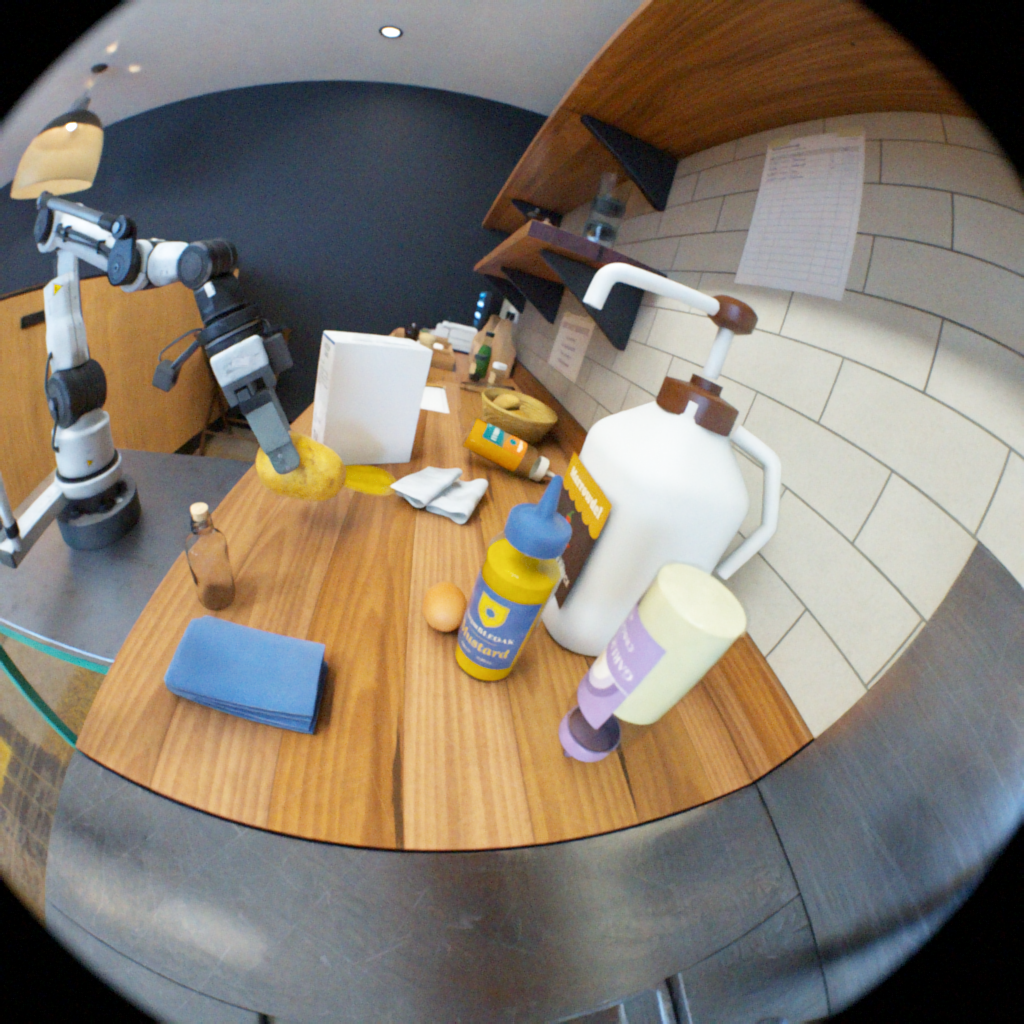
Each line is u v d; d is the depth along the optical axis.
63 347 0.235
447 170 1.742
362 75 1.213
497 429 0.664
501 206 1.323
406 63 1.101
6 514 0.167
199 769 0.162
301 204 1.710
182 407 1.703
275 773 0.186
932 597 0.143
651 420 0.312
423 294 2.154
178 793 0.139
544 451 0.866
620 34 0.199
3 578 0.199
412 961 0.099
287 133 1.402
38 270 1.145
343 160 1.602
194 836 0.120
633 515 0.291
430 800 0.207
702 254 0.465
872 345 0.211
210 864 0.109
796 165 0.247
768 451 0.279
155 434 1.483
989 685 0.064
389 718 0.256
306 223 1.787
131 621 0.295
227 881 0.105
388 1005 0.064
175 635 0.238
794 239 0.287
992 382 0.088
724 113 0.286
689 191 0.484
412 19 0.686
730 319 0.258
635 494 0.287
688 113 0.331
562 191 0.949
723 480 0.284
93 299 0.750
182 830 0.118
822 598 0.253
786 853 0.167
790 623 0.282
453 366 1.461
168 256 0.217
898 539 0.185
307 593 0.337
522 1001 0.079
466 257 2.062
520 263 0.865
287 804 0.171
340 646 0.300
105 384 0.316
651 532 0.290
